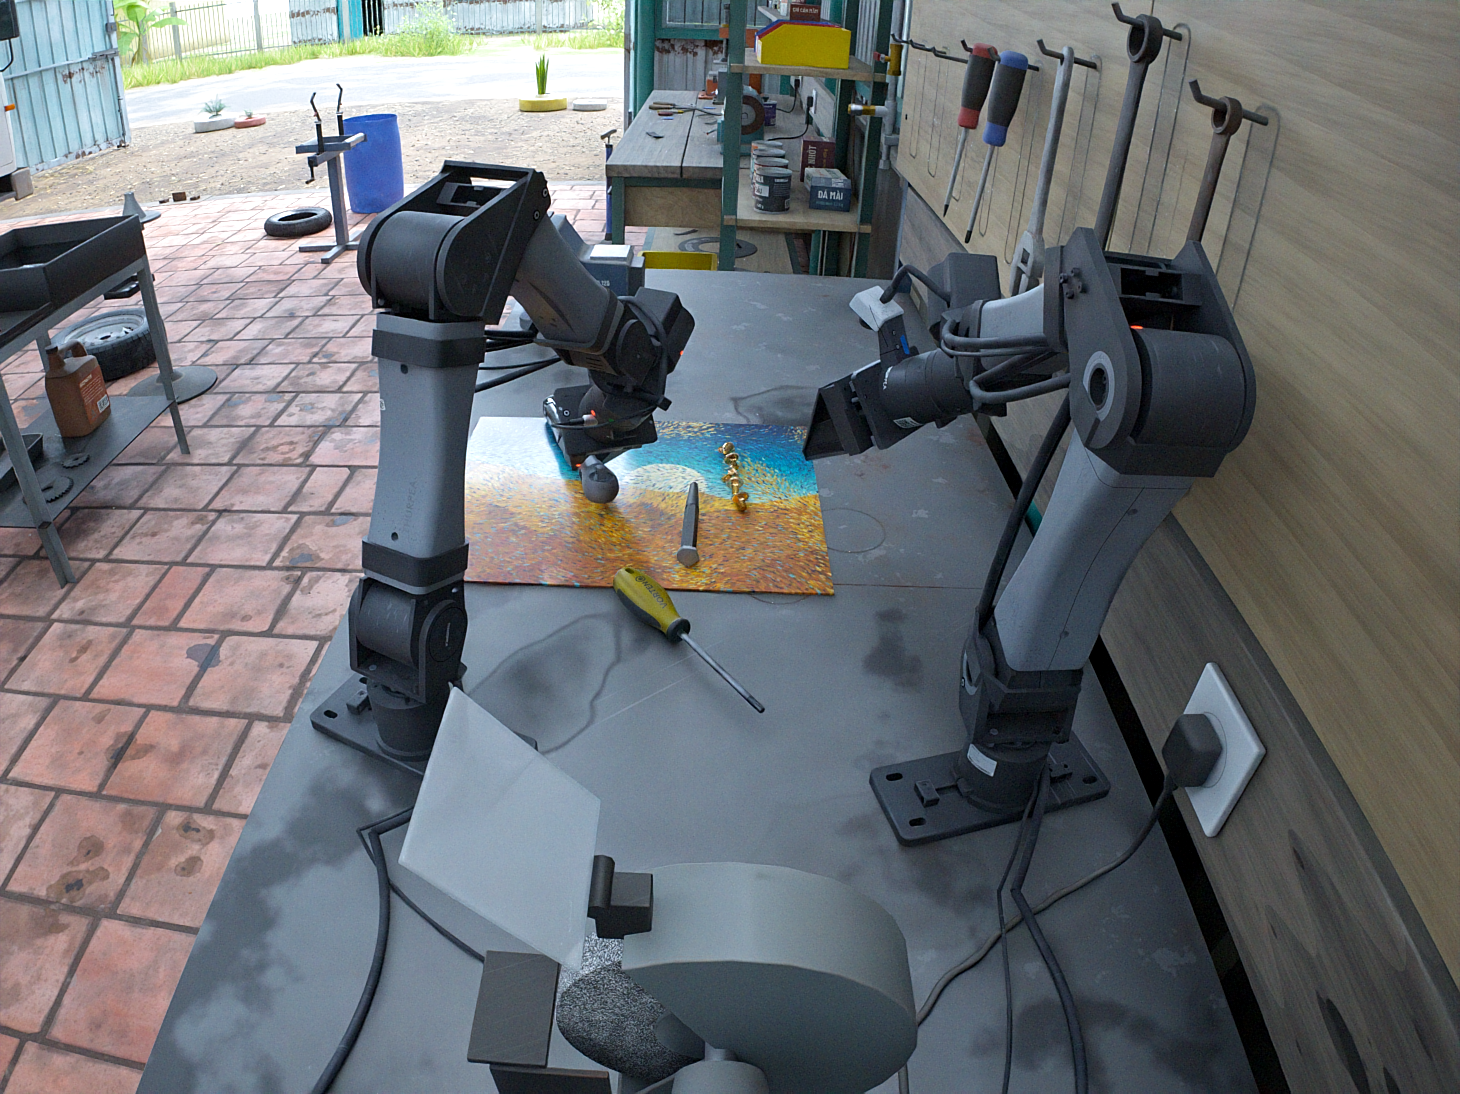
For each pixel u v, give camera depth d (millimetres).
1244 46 478
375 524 630
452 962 557
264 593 2209
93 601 2137
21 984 1253
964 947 582
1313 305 437
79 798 1612
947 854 649
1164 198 607
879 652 836
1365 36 363
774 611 880
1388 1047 345
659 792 690
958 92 1166
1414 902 336
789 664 818
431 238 541
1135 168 652
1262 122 465
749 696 752
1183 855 849
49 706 1816
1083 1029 527
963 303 737
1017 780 651
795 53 1891
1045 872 634
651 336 884
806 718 763
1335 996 394
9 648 1959
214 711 1858
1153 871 632
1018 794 662
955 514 1039
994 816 666
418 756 684
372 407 3094
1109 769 720
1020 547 989
